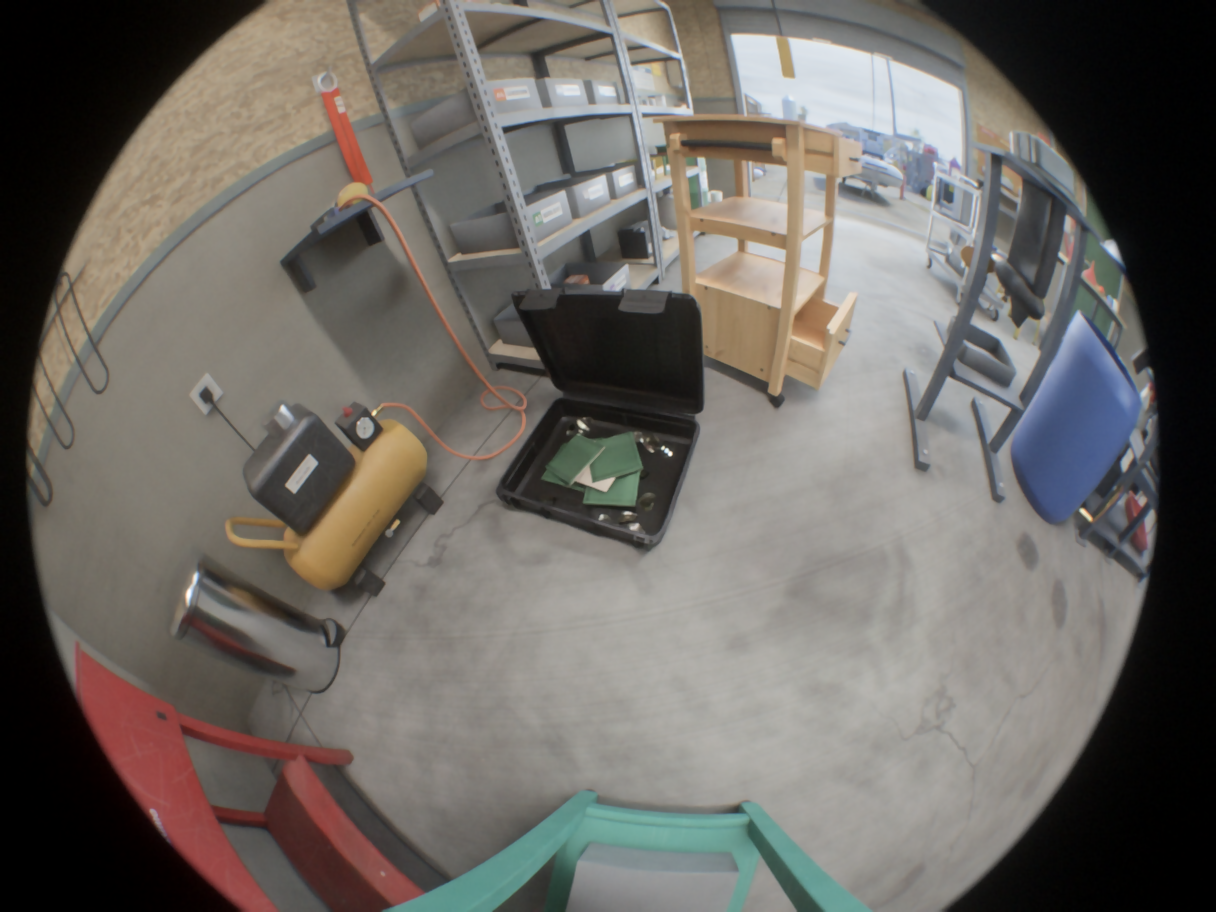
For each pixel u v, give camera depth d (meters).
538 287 1.034
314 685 0.723
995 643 0.424
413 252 1.005
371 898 0.205
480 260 1.043
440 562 0.993
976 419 0.838
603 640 0.777
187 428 0.506
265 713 0.692
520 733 0.663
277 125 0.348
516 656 0.786
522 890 0.378
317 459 0.707
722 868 0.265
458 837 0.483
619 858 0.323
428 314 1.166
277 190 0.492
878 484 0.839
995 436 0.689
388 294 0.992
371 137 0.640
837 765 0.453
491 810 0.537
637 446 1.107
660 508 0.960
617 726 0.645
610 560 0.901
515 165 1.186
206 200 0.303
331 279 0.792
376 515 0.885
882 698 0.510
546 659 0.771
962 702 0.390
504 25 0.482
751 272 1.021
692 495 0.967
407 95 0.628
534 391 1.386
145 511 0.386
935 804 0.241
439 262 1.115
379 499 0.885
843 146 0.423
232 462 0.666
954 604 0.558
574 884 0.275
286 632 0.666
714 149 0.619
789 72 0.607
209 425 0.574
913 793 0.306
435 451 1.299
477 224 0.972
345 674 0.796
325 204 0.652
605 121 1.497
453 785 0.583
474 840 0.480
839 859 0.273
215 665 0.584
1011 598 0.462
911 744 0.400
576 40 0.763
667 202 1.925
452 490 1.158
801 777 0.466
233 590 0.539
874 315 1.325
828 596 0.707
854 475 0.878
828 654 0.625
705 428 1.101
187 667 0.464
